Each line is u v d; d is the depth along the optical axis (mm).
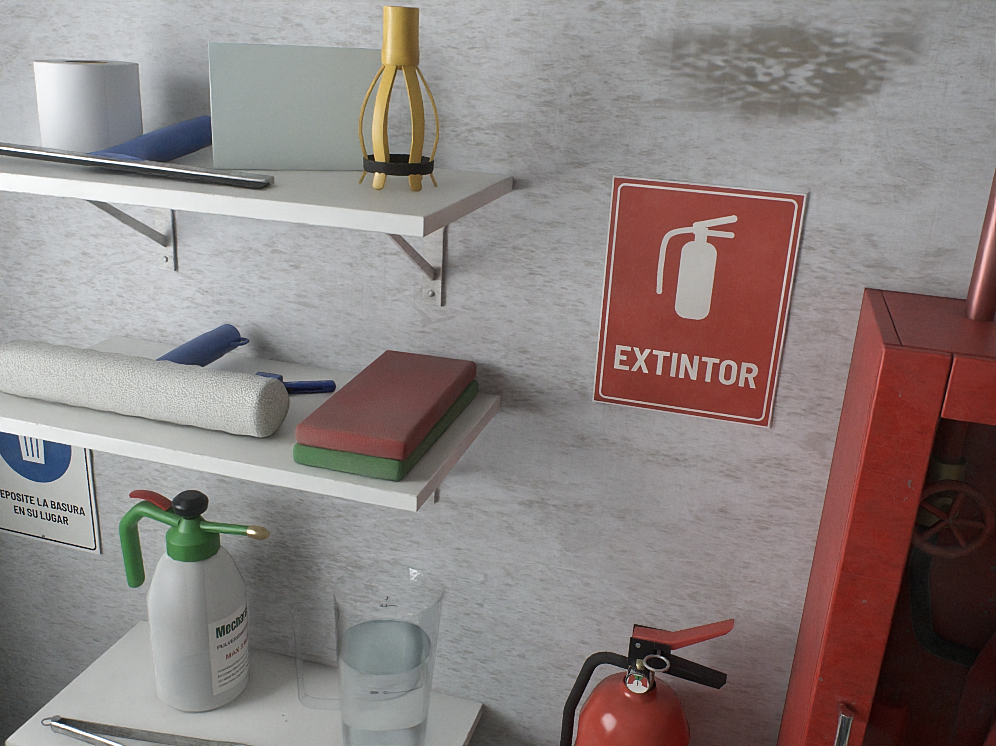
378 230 804
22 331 1311
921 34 888
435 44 1022
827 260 978
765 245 987
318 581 1300
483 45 1008
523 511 1173
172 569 1267
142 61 1127
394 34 872
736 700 1173
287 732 1209
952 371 771
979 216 923
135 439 960
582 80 991
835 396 1019
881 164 934
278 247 1154
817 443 1041
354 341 1166
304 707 1255
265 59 949
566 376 1101
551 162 1028
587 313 1070
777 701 1157
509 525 1185
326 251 1138
